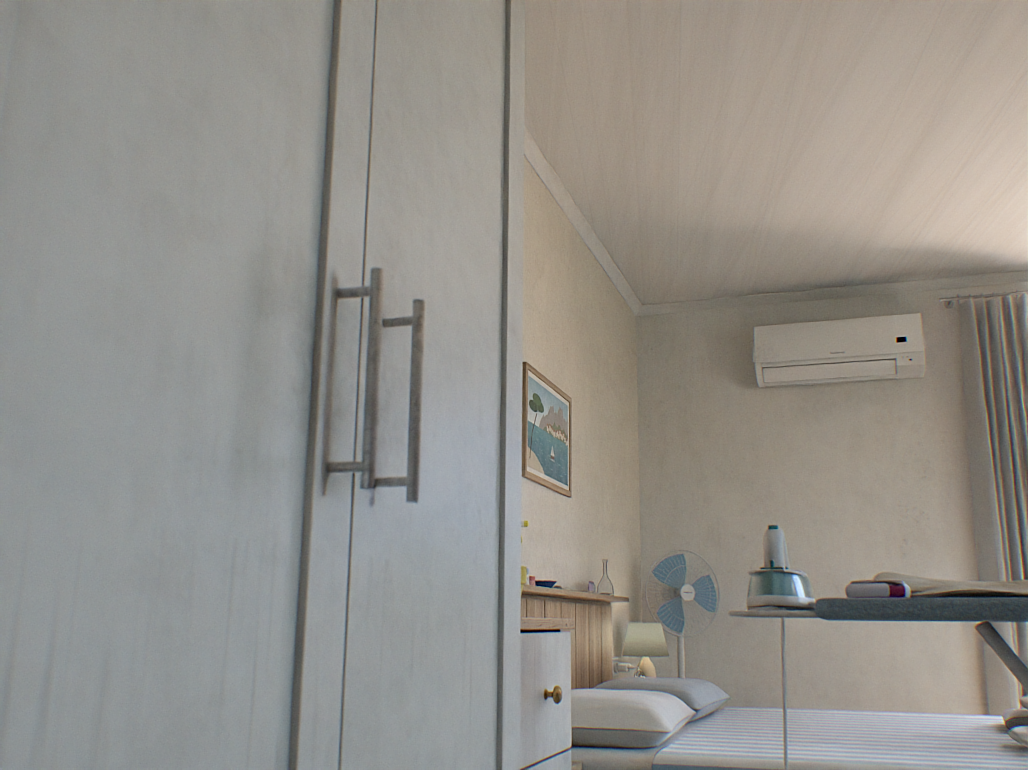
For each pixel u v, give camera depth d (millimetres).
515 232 1426
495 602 1263
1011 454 4628
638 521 5168
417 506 1052
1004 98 3276
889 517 4823
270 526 780
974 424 4681
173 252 687
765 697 4812
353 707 872
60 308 582
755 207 4149
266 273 799
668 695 3039
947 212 4182
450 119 1226
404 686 992
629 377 5198
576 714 2713
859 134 3525
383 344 980
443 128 1201
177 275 689
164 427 665
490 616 1242
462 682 1139
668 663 4993
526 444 3347
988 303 4772
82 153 608
